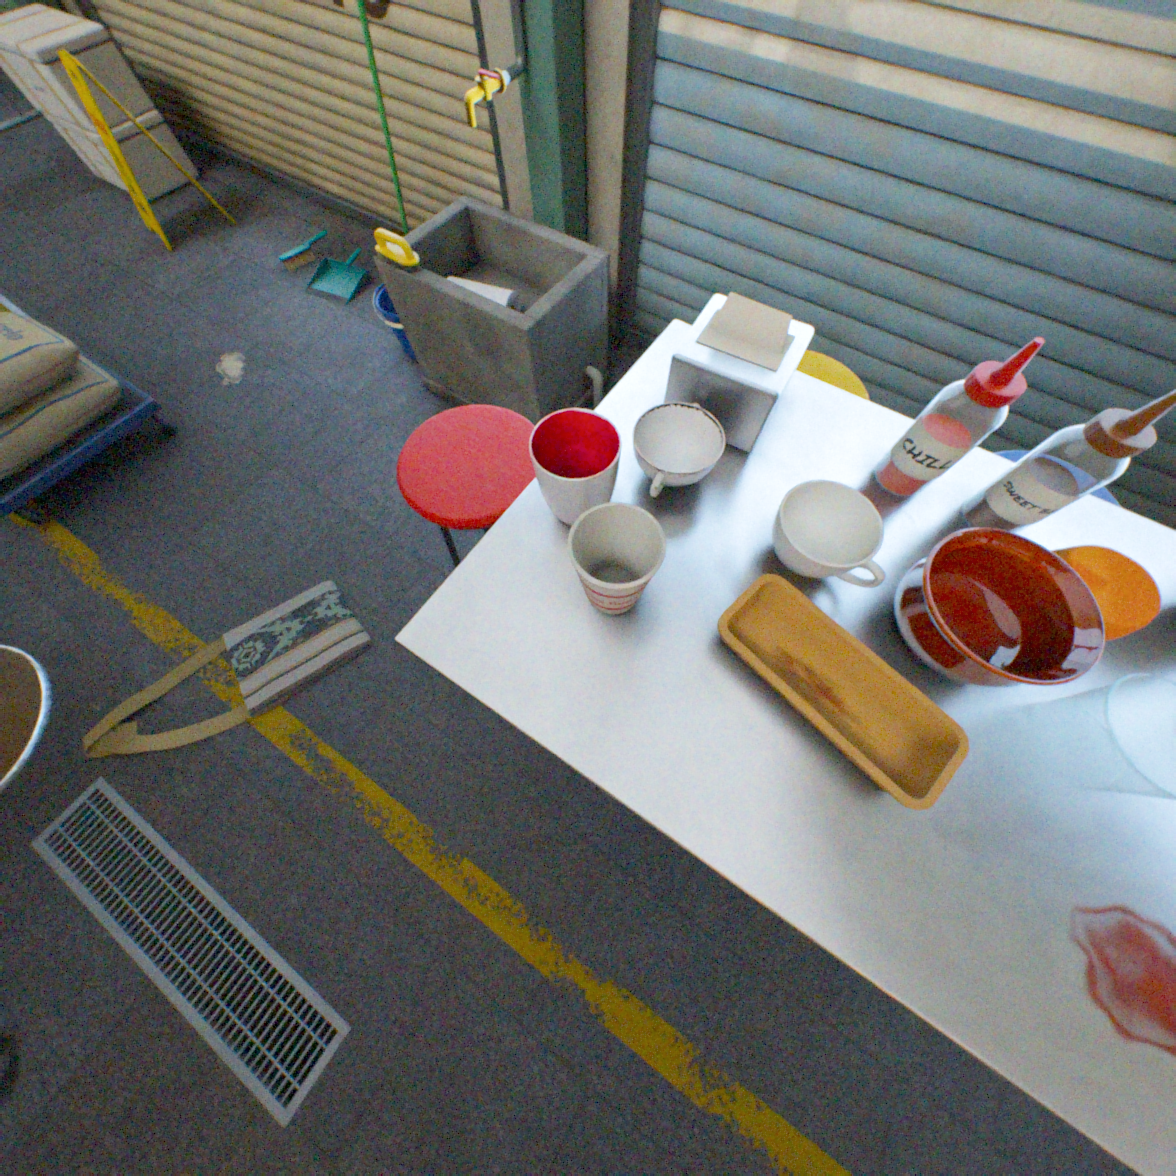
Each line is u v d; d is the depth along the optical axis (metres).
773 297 1.542
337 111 1.941
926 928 0.331
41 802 1.220
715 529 0.473
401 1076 1.001
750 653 0.377
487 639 0.420
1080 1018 0.311
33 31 1.994
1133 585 0.382
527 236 1.502
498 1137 0.963
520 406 1.604
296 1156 0.948
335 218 2.387
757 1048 1.028
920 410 1.566
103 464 1.695
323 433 1.771
